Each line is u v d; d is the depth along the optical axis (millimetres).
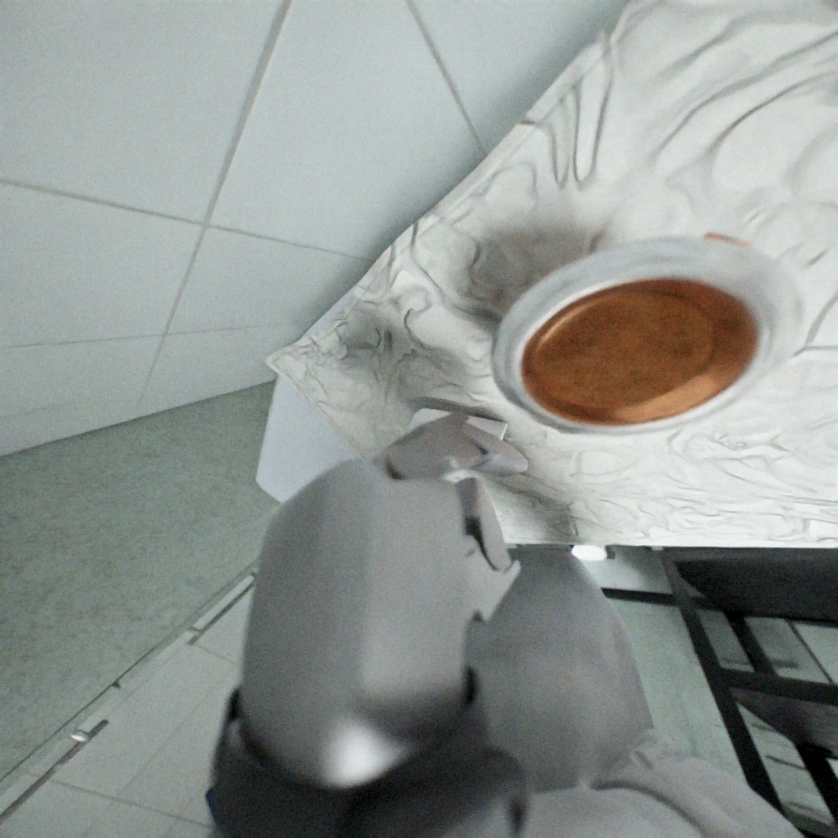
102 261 197
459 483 147
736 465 180
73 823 594
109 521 462
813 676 1084
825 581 961
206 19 116
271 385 798
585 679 254
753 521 201
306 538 66
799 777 914
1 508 395
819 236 110
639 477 212
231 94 143
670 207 120
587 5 190
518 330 86
